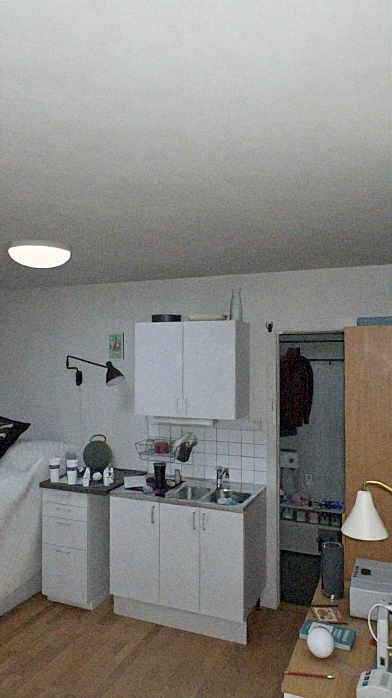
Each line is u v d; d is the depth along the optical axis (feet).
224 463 12.591
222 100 4.012
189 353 11.804
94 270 11.995
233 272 12.272
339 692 5.350
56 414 14.720
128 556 11.433
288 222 7.678
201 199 6.553
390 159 5.212
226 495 11.828
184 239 8.803
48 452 13.062
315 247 9.442
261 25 3.099
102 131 4.568
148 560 11.228
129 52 3.376
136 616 11.543
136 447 12.675
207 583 10.657
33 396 15.073
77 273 12.431
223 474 12.107
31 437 15.069
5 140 4.757
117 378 12.999
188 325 11.831
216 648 10.384
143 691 9.045
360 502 5.578
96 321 14.236
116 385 13.927
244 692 9.019
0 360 15.620
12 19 3.043
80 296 14.473
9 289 15.420
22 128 4.506
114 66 3.540
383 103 4.055
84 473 11.939
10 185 6.015
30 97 3.965
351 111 4.189
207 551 10.673
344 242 9.024
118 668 9.713
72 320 14.567
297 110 4.174
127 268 11.720
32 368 15.112
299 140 4.756
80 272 12.282
